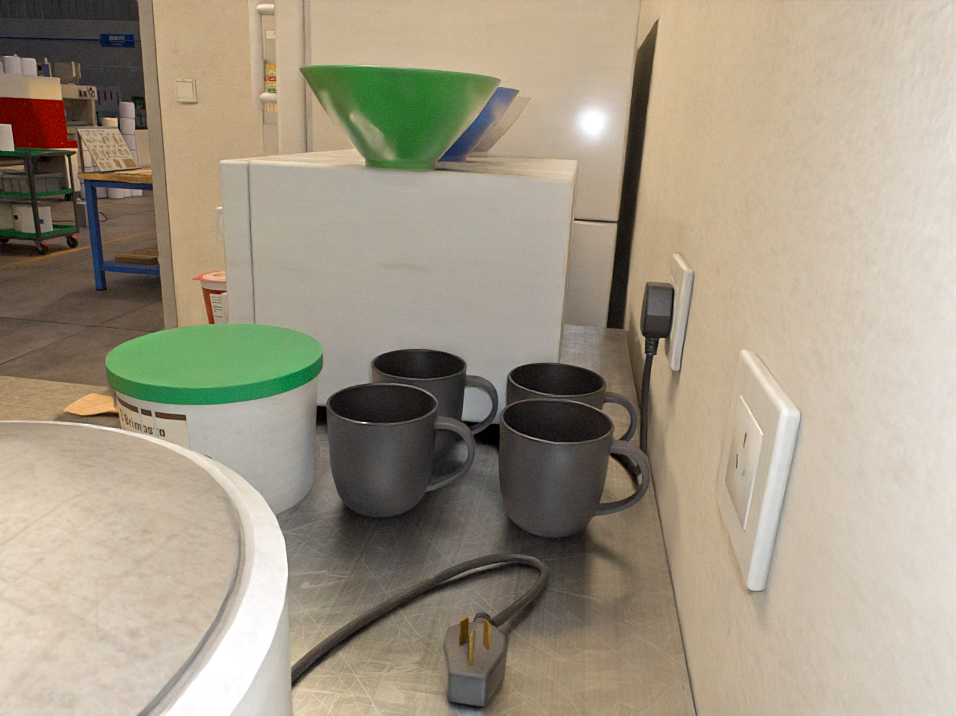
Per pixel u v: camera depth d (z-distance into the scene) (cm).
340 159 78.2
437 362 72.8
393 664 42.9
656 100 101.9
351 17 115.3
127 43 1677.1
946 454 17.3
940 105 19.1
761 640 30.5
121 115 987.8
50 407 297.7
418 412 62.3
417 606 48.2
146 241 680.4
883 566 20.0
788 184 32.9
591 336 113.7
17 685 15.8
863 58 25.0
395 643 44.6
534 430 61.7
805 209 30.1
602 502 63.0
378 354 74.5
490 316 71.5
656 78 105.0
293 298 73.9
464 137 82.1
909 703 17.9
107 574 19.5
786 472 28.8
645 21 139.6
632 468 68.3
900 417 19.9
